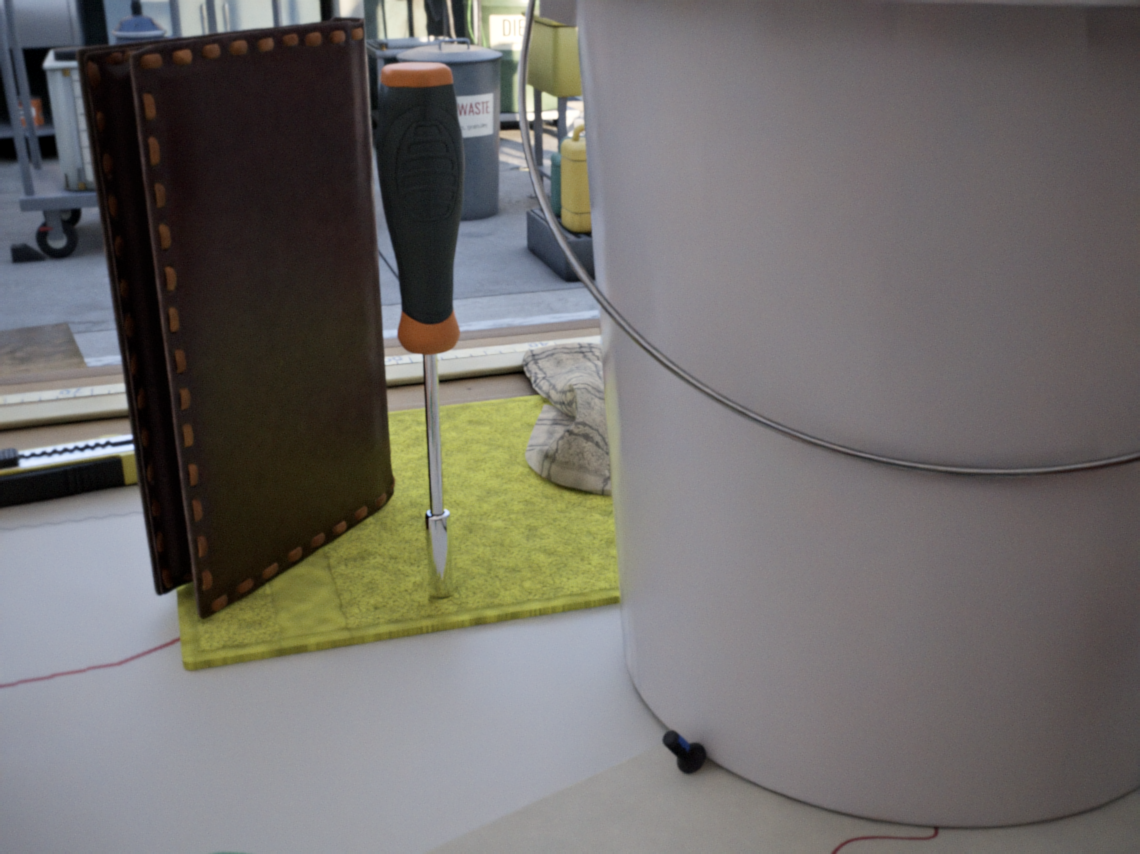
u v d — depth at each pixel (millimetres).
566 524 645
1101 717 425
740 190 371
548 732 491
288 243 564
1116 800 452
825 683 424
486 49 4768
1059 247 347
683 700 471
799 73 347
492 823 443
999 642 404
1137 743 441
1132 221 344
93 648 549
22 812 451
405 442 744
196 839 437
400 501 671
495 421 772
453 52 4666
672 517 442
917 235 352
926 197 347
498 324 3681
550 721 498
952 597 398
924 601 400
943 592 397
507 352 901
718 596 437
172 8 4439
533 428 762
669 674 474
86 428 778
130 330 534
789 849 430
